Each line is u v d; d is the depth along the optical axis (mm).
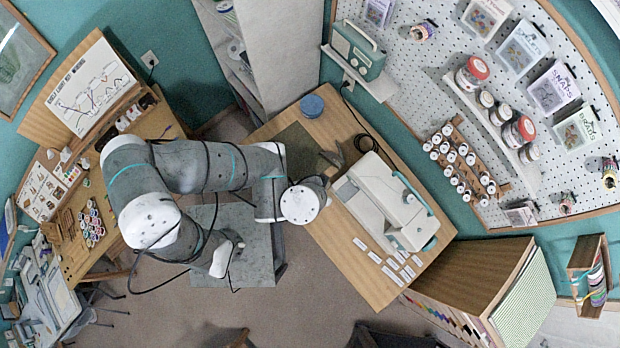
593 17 105
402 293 1340
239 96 1594
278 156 633
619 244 197
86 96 666
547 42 239
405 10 511
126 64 769
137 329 1496
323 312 1609
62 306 834
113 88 747
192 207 1056
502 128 458
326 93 1177
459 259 905
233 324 1569
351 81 1037
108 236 936
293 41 859
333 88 1185
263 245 1023
